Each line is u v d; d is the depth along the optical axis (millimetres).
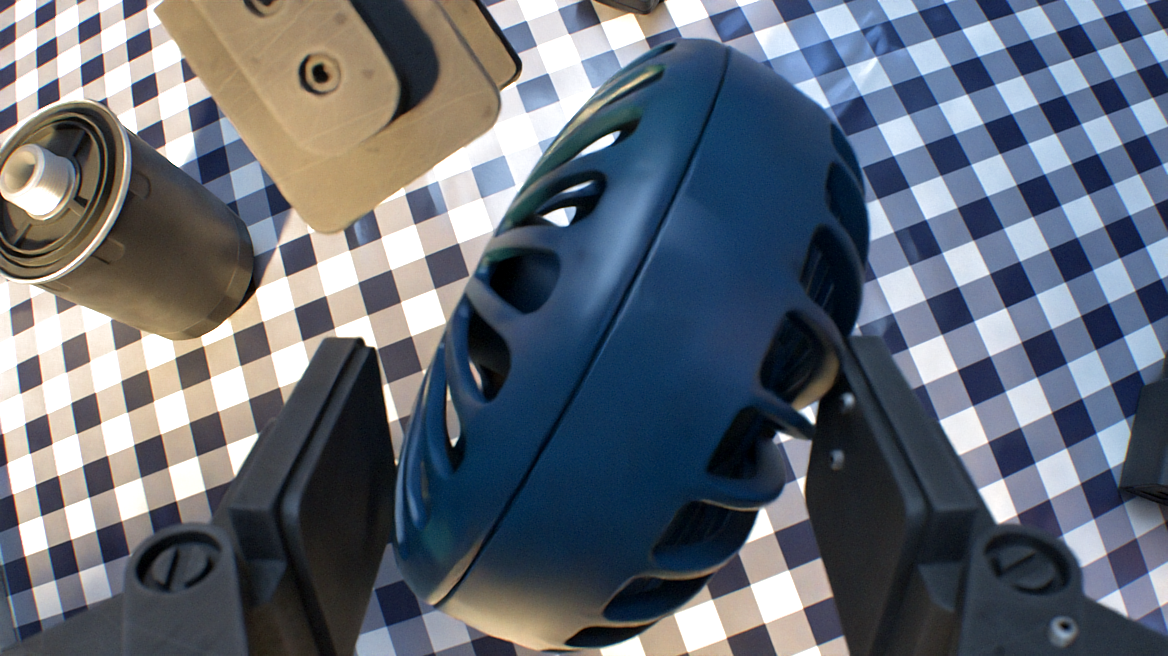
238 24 91
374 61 93
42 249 272
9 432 392
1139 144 359
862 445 97
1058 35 377
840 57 386
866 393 100
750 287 89
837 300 105
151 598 72
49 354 399
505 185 390
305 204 107
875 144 374
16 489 384
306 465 89
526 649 340
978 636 66
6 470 387
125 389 389
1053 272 350
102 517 375
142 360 391
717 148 93
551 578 96
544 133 394
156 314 337
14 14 463
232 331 389
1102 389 335
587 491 89
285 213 400
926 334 351
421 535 102
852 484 100
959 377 345
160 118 424
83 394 391
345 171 105
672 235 88
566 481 89
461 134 104
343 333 382
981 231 358
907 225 363
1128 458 321
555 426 90
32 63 449
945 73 378
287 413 96
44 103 440
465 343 106
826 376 105
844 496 104
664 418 87
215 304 363
